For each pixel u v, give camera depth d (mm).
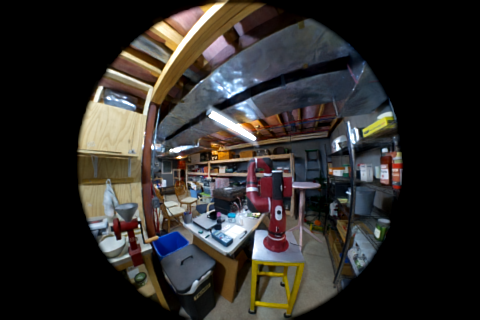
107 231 394
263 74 682
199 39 399
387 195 569
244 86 821
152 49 509
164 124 1455
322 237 1467
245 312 534
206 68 712
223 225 1033
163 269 506
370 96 475
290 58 518
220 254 852
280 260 518
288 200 3112
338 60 507
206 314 489
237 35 606
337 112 823
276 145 3427
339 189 1195
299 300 576
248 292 738
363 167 581
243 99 1044
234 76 706
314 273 837
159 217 2208
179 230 1878
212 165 5296
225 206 1289
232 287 677
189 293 409
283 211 705
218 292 725
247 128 2393
